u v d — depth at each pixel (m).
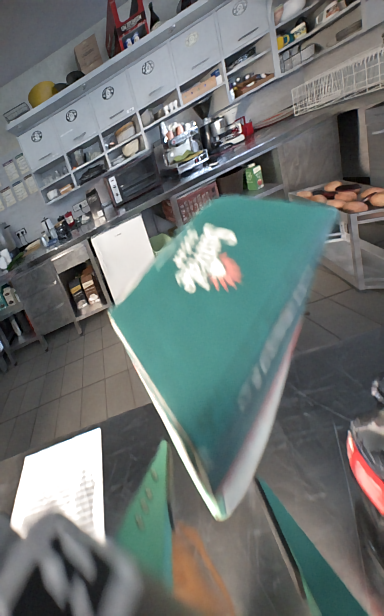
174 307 0.056
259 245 0.059
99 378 1.213
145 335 0.054
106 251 1.460
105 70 1.401
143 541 0.062
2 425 1.269
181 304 0.056
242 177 1.384
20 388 1.457
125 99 1.556
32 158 1.671
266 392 0.067
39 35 1.517
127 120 1.705
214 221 0.075
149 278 0.069
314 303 1.038
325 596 0.050
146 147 1.628
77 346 1.539
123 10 1.685
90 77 1.392
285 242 0.056
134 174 1.584
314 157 1.272
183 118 1.849
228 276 0.056
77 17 1.547
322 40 1.576
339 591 0.051
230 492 0.079
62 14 1.454
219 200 0.085
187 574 0.172
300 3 1.438
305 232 0.056
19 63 1.674
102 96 1.555
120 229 1.420
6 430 1.225
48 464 0.286
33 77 1.807
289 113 1.571
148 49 1.454
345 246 1.220
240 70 1.639
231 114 1.576
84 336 1.600
